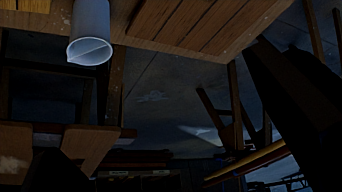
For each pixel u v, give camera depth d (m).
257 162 1.996
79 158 1.326
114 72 1.282
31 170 0.071
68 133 1.017
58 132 1.089
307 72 0.054
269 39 1.959
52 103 2.293
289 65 0.052
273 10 0.593
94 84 2.138
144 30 0.539
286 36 1.952
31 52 1.653
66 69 1.486
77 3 0.455
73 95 2.234
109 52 0.458
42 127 1.060
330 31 1.960
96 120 2.748
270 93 0.055
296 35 1.956
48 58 1.744
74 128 0.997
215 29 0.570
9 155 1.159
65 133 1.015
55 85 2.051
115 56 1.299
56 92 2.145
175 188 3.967
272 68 0.054
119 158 3.648
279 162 6.933
